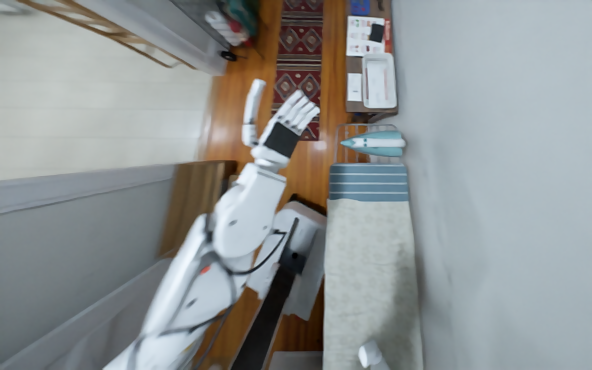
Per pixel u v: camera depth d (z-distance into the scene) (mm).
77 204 733
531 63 250
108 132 1475
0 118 1484
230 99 1566
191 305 173
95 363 723
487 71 325
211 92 1571
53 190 663
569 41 209
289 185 1405
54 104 1522
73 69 1603
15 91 1542
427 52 548
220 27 1281
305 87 1602
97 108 1521
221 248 185
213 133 1491
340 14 1808
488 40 323
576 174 202
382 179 586
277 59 1664
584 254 195
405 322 493
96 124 1488
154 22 1017
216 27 1269
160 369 181
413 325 490
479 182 341
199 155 1440
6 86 1551
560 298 215
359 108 764
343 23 1782
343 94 1600
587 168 193
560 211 216
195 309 175
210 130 1494
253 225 215
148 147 1452
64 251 699
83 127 1480
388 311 499
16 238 594
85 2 788
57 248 681
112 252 847
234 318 1196
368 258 529
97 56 1638
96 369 727
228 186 1293
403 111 750
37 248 636
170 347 180
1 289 569
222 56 1552
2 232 570
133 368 180
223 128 1503
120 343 812
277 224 1004
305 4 1822
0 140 1441
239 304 1215
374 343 209
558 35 220
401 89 776
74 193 715
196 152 1451
